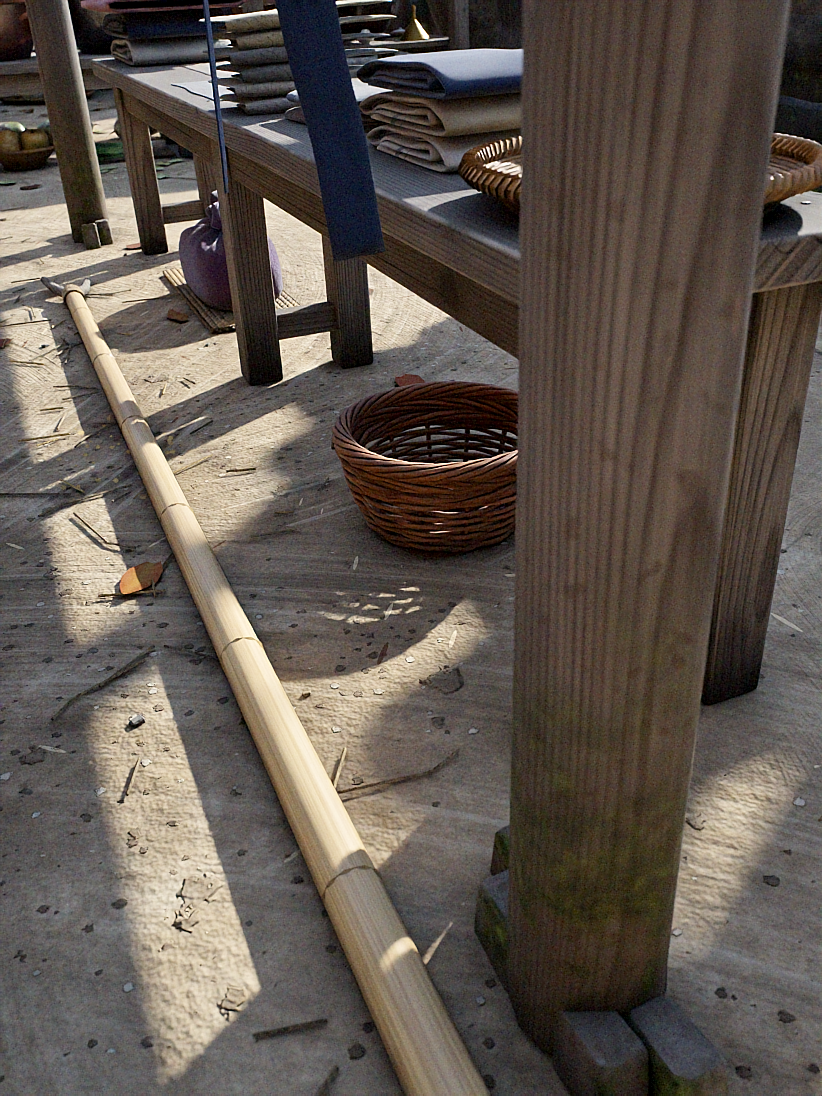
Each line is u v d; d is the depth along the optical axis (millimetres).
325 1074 574
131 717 858
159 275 2114
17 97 5335
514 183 614
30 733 845
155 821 751
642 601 413
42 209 2769
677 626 424
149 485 1181
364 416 1140
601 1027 539
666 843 493
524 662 465
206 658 927
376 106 933
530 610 443
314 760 752
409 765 793
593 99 323
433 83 798
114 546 1116
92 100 5176
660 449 378
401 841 725
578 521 399
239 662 857
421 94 815
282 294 1920
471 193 745
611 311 353
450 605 988
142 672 912
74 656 938
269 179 1201
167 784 785
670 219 336
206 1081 574
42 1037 601
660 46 310
